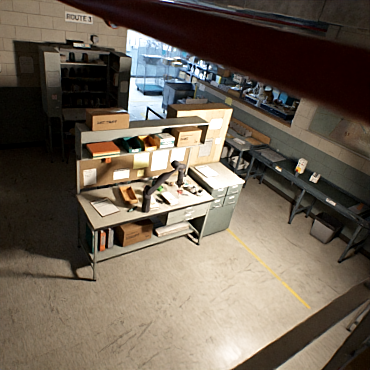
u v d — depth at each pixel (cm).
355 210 436.8
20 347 278.4
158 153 386.7
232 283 385.7
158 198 372.1
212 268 402.1
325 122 497.0
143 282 364.0
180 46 32.1
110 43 580.1
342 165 485.1
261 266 420.6
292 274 417.3
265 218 522.7
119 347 293.2
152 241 399.0
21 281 337.6
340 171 489.5
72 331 299.0
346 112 19.0
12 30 487.2
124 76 550.3
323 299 388.0
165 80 1079.8
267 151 579.2
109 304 331.2
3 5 464.8
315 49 19.7
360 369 128.9
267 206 557.0
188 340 310.9
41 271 353.3
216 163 457.8
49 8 498.4
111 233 362.9
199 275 388.0
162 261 398.1
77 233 416.3
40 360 271.8
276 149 589.1
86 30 545.7
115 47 589.2
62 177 527.2
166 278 375.0
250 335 327.4
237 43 24.7
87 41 556.2
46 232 408.2
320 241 491.5
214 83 750.2
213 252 428.7
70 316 312.0
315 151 520.6
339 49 18.9
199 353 301.2
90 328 304.6
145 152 345.5
